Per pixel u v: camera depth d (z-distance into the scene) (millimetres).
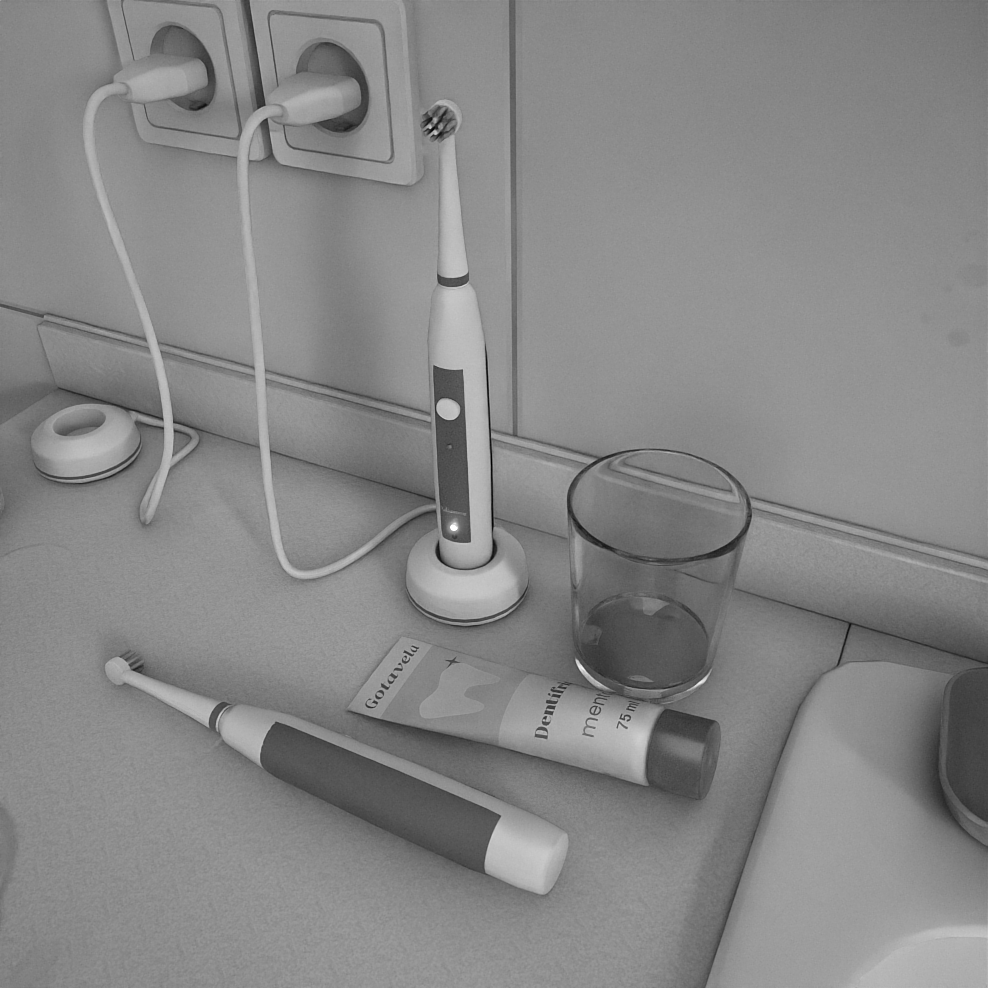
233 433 636
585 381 502
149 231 584
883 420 441
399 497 589
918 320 409
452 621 497
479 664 465
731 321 447
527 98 432
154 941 373
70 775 434
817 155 390
